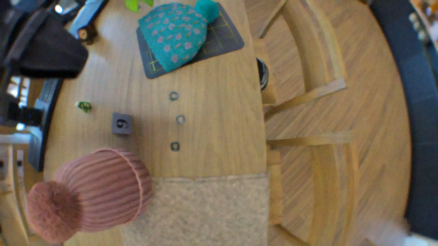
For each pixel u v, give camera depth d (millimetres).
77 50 120
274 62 1205
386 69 1242
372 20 1369
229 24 418
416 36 671
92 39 422
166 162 371
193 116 385
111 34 422
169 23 360
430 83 634
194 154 374
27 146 368
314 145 440
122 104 389
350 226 267
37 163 333
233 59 405
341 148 1113
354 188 281
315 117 1147
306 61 471
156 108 388
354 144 296
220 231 344
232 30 415
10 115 213
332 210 343
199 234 343
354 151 294
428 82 676
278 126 1137
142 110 387
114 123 332
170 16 358
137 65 404
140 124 383
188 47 363
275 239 1020
